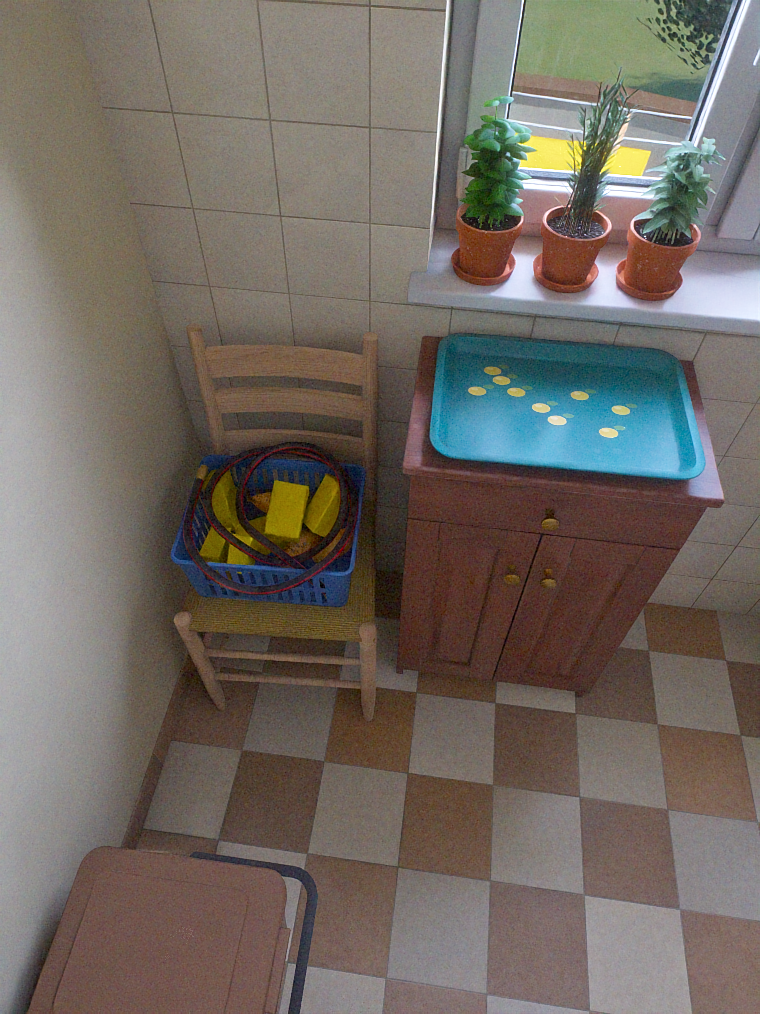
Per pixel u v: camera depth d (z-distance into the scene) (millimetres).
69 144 956
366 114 987
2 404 874
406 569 1324
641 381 1198
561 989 1343
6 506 906
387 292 1217
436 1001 1328
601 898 1443
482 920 1414
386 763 1609
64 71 926
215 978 1020
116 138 1062
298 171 1065
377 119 990
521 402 1160
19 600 960
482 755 1624
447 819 1534
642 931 1406
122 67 980
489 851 1495
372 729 1658
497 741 1645
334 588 1284
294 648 1788
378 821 1529
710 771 1609
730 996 1341
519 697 1715
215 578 1209
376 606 1870
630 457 1085
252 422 1528
